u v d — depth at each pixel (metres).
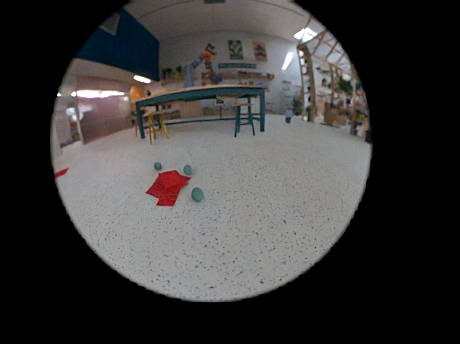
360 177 0.237
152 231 0.280
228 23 3.428
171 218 0.353
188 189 0.536
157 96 1.561
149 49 3.677
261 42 4.155
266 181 0.534
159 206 0.411
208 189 0.531
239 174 0.637
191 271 0.155
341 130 1.433
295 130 1.619
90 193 0.375
